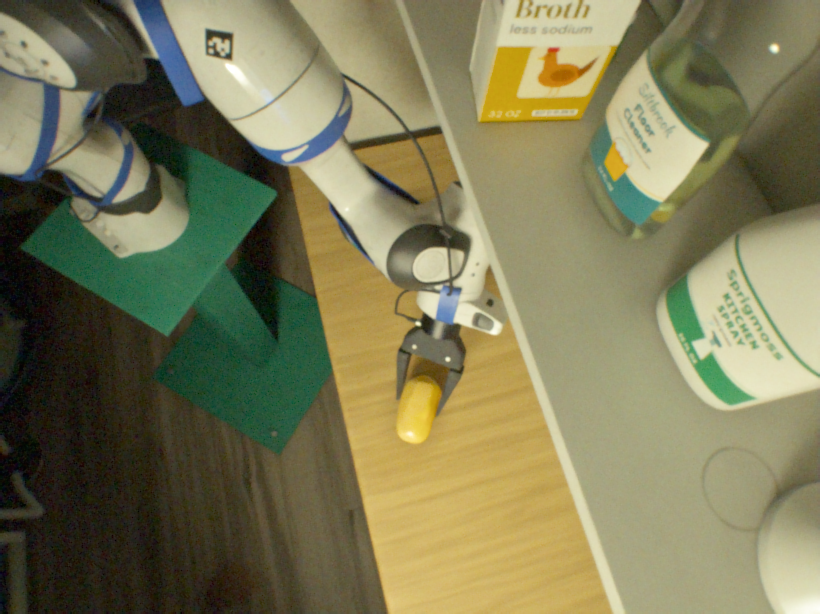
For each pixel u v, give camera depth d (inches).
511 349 35.70
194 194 38.97
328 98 17.63
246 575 61.34
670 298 14.41
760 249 11.02
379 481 32.12
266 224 78.63
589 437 14.04
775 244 10.67
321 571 61.98
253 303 73.40
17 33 14.18
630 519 13.32
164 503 63.76
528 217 16.46
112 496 63.70
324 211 38.87
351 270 37.23
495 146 17.40
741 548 13.19
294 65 16.39
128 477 64.61
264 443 66.56
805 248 10.01
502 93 16.48
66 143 25.84
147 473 64.91
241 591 60.73
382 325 35.84
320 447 67.23
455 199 24.66
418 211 24.21
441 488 32.16
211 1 14.57
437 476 32.41
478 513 31.74
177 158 40.06
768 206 17.13
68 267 36.30
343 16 31.37
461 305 27.01
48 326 71.08
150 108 84.03
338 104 18.08
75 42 14.46
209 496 64.35
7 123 23.21
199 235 37.75
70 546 61.40
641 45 19.52
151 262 36.77
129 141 30.46
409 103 40.03
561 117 17.80
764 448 14.17
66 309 72.11
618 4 13.67
